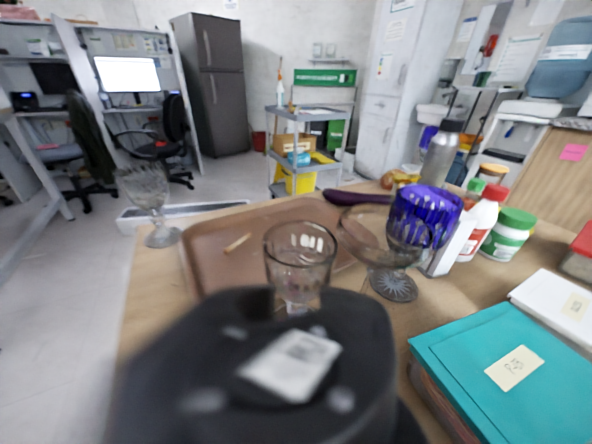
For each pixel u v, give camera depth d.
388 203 0.616
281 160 1.702
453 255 0.393
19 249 1.235
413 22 1.798
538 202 1.282
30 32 2.062
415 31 1.799
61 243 1.624
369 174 2.624
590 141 1.067
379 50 2.137
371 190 0.739
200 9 3.120
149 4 3.292
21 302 1.200
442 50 1.964
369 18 2.621
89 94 2.016
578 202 1.144
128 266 1.442
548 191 1.235
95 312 1.159
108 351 0.997
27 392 0.861
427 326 0.334
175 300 0.366
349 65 2.920
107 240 1.663
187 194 2.326
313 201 0.632
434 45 1.904
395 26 1.938
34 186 2.294
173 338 0.059
